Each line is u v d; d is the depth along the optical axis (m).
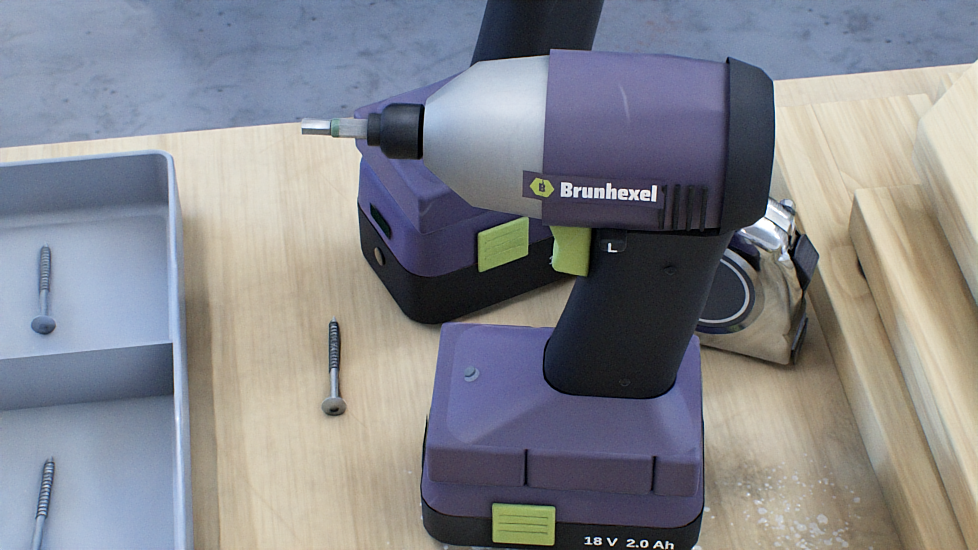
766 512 0.839
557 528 0.807
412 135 0.704
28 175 0.950
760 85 0.687
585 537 0.810
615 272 0.732
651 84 0.684
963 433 0.800
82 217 0.968
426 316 0.911
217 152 1.012
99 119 2.286
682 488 0.786
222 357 0.906
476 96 0.689
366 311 0.928
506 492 0.797
